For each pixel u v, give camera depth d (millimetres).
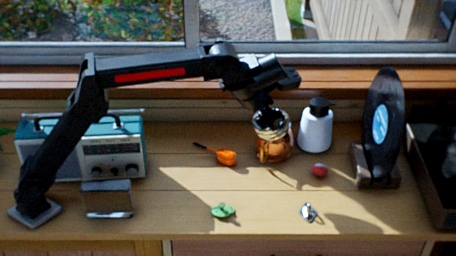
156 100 1623
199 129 1641
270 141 1482
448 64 1636
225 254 1410
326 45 1641
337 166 1515
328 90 1546
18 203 1331
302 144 1547
